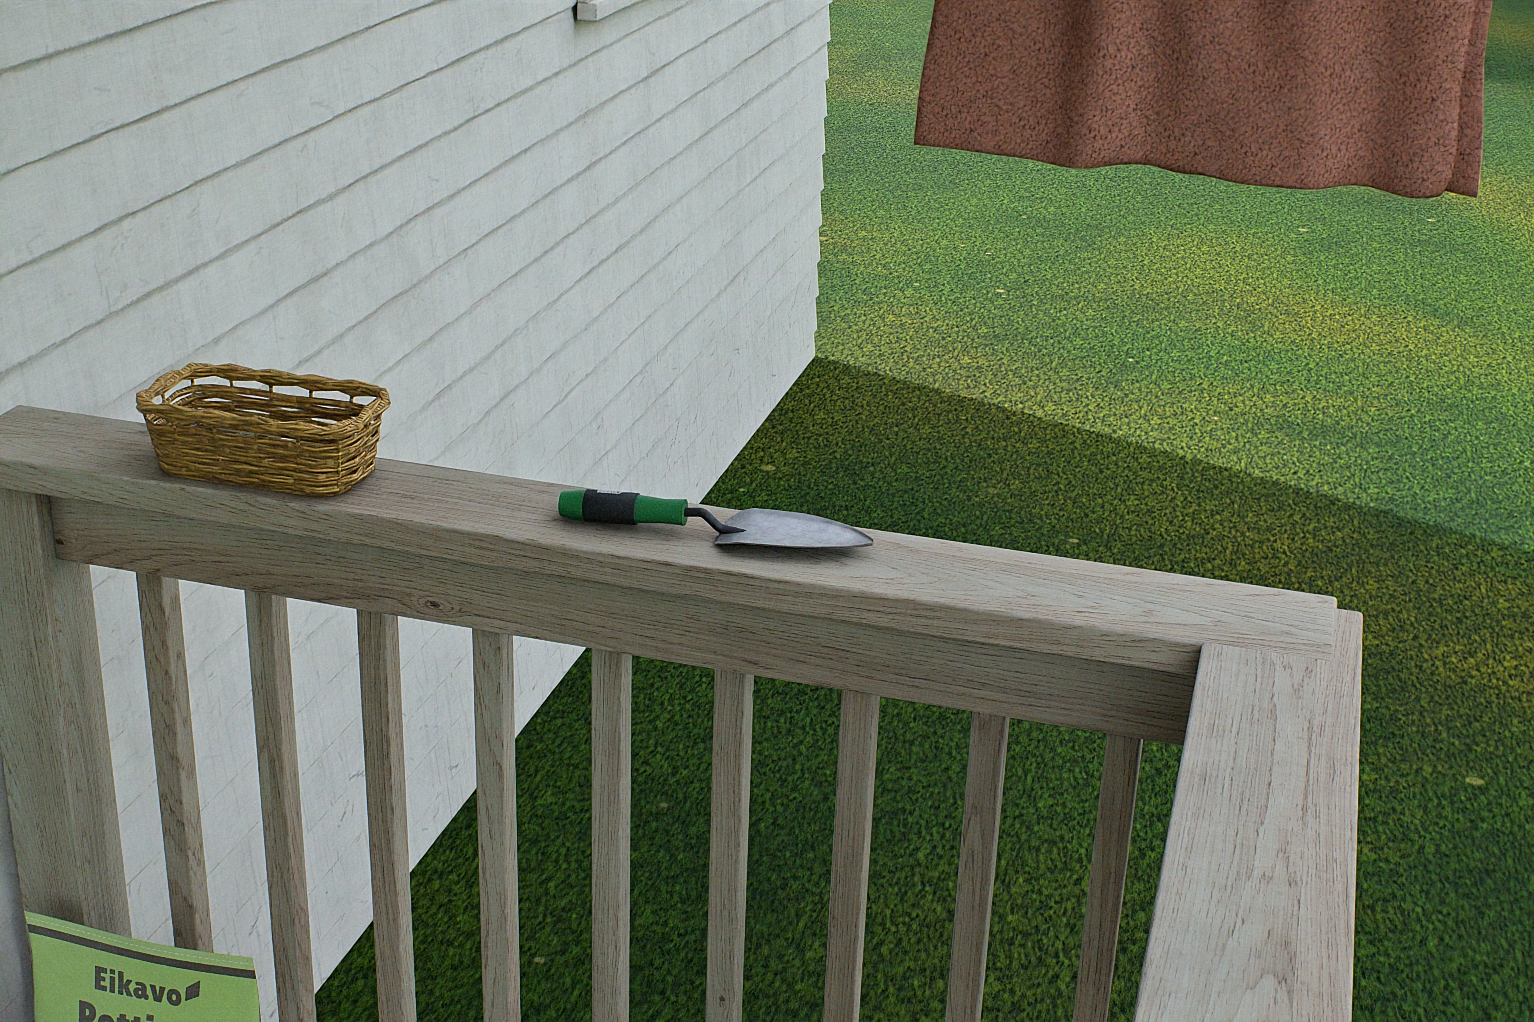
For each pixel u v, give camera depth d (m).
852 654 1.980
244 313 2.745
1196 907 1.445
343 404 2.119
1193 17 1.441
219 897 2.916
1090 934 2.073
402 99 3.143
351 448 2.030
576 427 4.129
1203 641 1.823
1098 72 1.466
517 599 2.061
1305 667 1.784
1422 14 1.401
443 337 3.429
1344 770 1.625
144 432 2.183
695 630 2.018
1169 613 1.871
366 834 3.404
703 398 5.037
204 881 2.411
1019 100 1.504
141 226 2.481
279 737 2.262
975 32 1.489
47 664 2.231
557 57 3.739
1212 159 1.479
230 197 2.676
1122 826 2.015
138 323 2.504
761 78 5.125
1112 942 2.070
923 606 1.882
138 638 2.613
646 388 4.561
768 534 1.976
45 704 2.254
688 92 4.542
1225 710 1.709
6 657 2.243
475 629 2.135
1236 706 1.716
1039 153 1.512
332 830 3.264
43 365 2.324
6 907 2.388
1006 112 1.507
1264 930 1.422
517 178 3.643
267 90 2.732
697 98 4.640
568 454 4.123
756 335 5.459
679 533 1.994
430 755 3.633
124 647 2.564
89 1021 2.289
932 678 1.966
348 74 2.949
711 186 4.842
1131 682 1.910
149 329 2.528
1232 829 1.541
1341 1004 1.348
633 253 4.342
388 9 3.036
